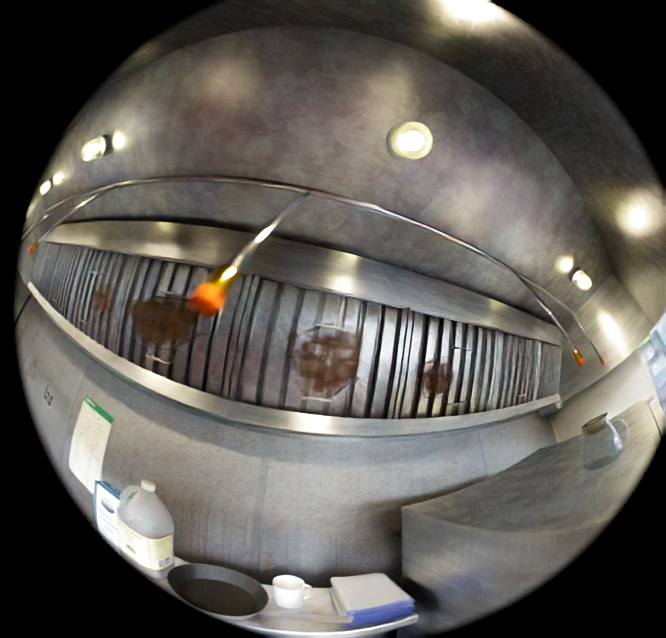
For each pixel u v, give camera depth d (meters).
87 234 0.318
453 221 0.529
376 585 0.147
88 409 0.229
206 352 0.471
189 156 0.344
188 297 0.482
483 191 0.438
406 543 0.259
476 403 0.655
